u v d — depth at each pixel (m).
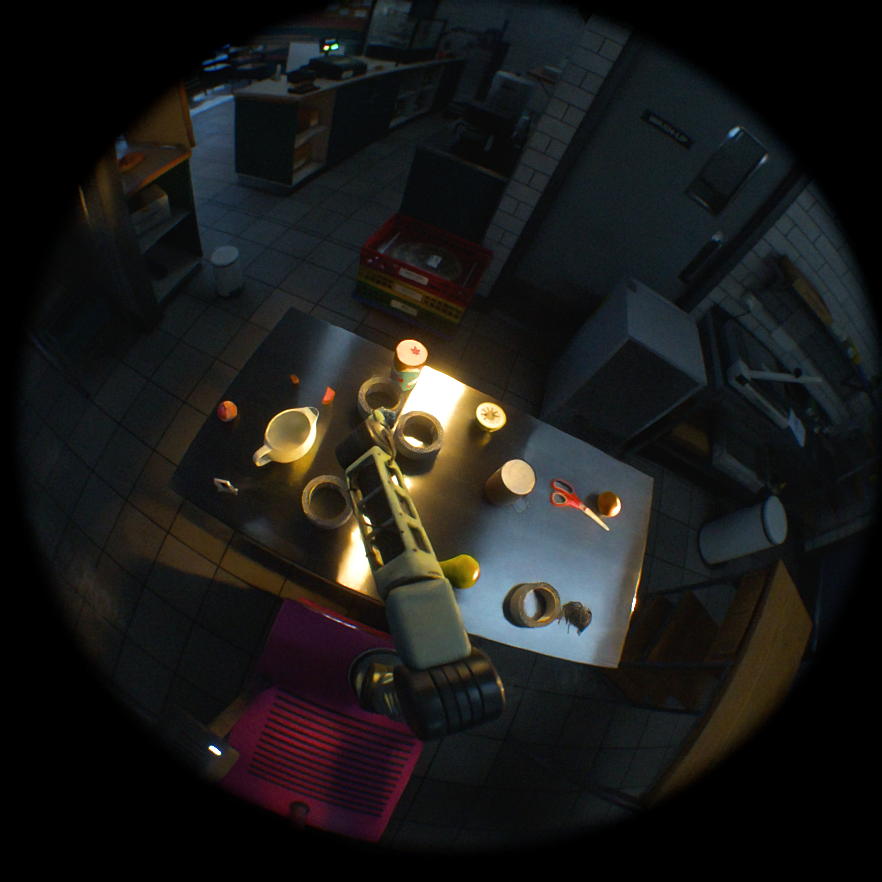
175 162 1.229
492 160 1.753
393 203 2.802
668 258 1.739
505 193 1.734
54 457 1.275
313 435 0.823
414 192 1.982
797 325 1.530
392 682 0.479
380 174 2.983
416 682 0.357
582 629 0.838
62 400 1.408
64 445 1.328
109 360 1.613
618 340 1.537
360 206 2.686
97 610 1.082
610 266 1.941
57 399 1.396
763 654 0.834
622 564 0.955
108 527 1.283
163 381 1.685
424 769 1.225
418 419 0.956
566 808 1.198
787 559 2.380
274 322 2.028
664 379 1.593
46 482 1.204
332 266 2.323
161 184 1.474
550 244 1.976
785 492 2.291
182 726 0.242
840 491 2.139
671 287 1.874
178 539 1.404
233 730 0.699
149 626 1.169
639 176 1.440
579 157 1.486
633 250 1.798
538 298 2.322
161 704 1.006
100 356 1.600
